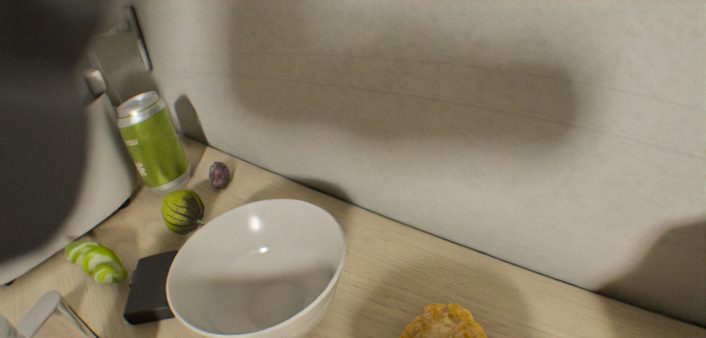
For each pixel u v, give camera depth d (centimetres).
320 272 24.8
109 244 35.1
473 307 22.8
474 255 26.8
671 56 12.2
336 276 19.4
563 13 15.0
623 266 19.1
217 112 45.3
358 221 32.6
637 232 17.5
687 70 11.8
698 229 14.4
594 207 18.9
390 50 23.3
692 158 13.4
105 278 26.8
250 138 42.7
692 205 14.2
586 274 21.4
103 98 37.4
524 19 16.5
